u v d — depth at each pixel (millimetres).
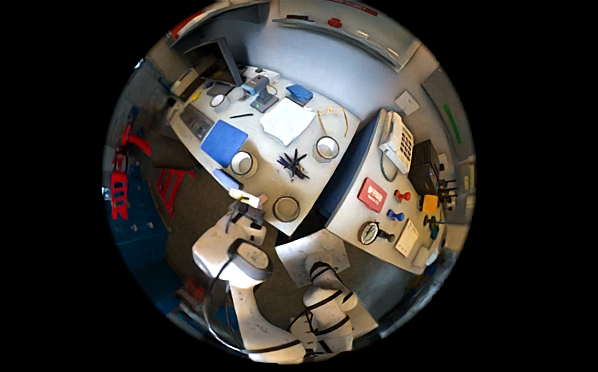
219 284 1038
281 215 453
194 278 1017
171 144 607
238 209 308
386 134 291
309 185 480
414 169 279
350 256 1120
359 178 312
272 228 1173
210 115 525
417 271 230
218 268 141
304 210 468
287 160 491
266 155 494
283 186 479
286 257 579
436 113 119
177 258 1055
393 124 283
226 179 427
